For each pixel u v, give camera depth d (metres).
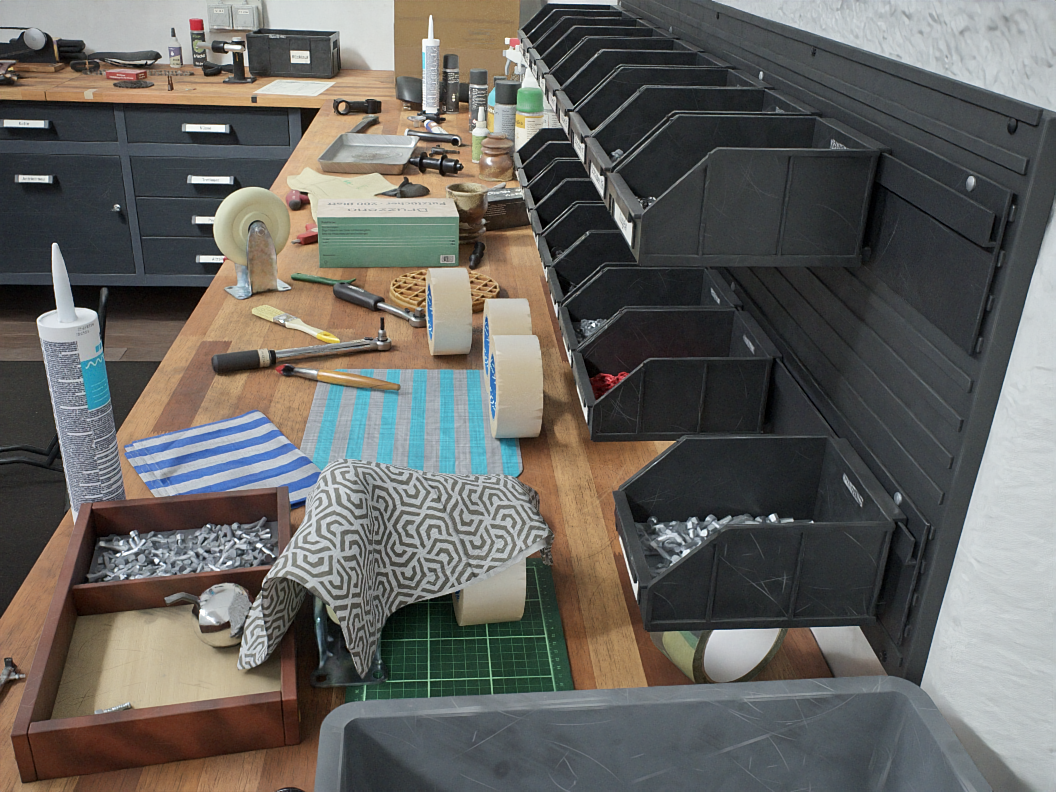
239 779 0.704
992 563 0.607
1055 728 0.615
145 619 0.845
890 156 0.671
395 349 1.406
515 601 0.813
